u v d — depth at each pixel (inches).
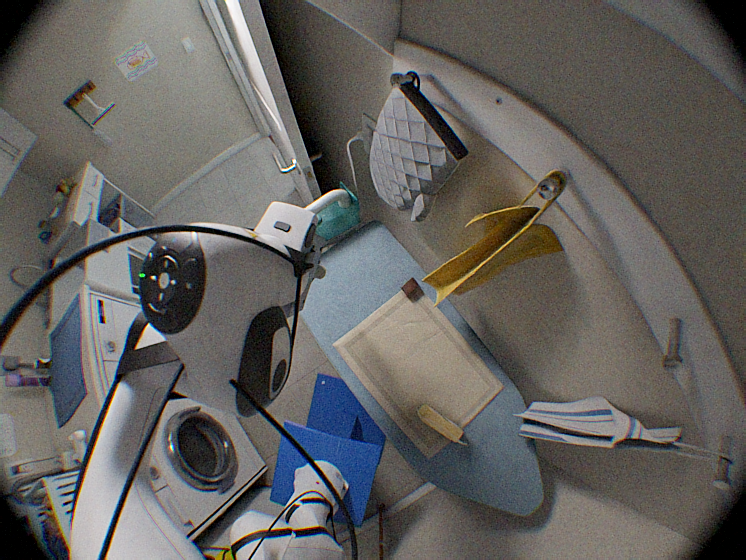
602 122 4.77
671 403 5.68
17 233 20.35
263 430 47.95
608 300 8.21
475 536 21.36
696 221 3.32
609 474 12.23
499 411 19.38
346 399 50.47
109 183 48.53
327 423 48.48
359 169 26.13
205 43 40.21
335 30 11.76
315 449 24.06
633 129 3.97
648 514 7.53
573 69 4.41
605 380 10.16
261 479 43.10
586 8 2.71
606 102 4.23
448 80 8.51
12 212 19.25
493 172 10.92
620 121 4.21
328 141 28.35
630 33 2.30
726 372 2.79
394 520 35.40
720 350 3.02
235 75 54.20
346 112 19.45
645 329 6.59
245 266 5.69
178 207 73.09
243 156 79.84
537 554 12.97
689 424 4.63
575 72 4.43
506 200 11.35
